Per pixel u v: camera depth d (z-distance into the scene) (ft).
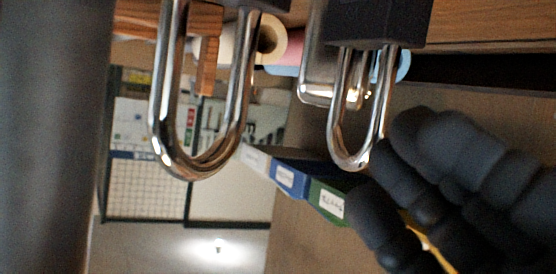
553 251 0.290
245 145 3.446
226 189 21.033
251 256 17.005
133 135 11.231
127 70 18.547
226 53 1.658
